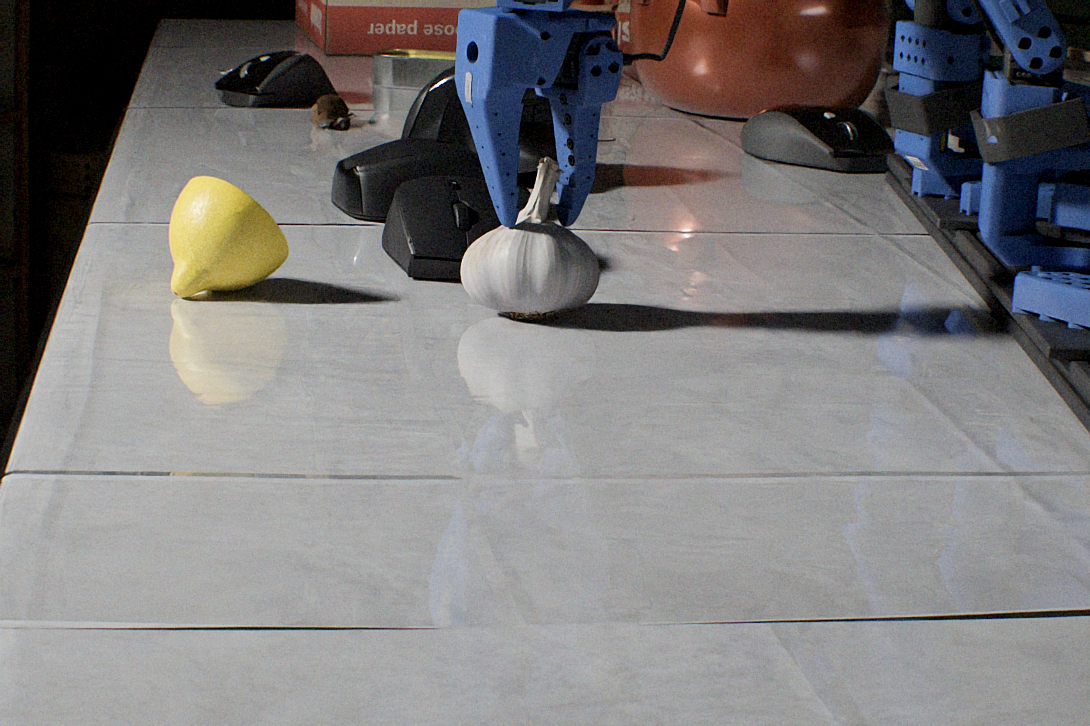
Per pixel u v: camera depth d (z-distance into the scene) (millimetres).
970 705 543
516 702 535
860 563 650
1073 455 777
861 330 962
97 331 895
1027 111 868
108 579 605
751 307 998
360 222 1163
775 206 1275
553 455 749
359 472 719
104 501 674
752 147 1460
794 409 824
